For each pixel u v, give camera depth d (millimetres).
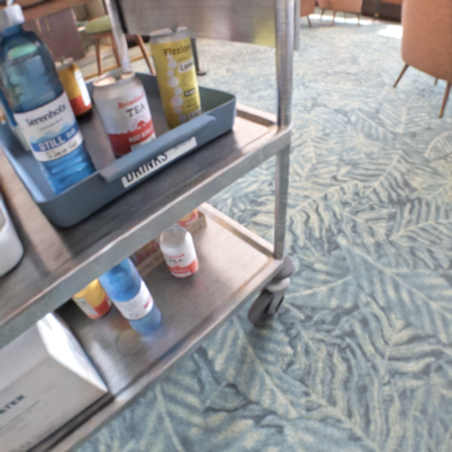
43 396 378
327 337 787
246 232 749
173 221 356
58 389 396
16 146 521
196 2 437
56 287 274
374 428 599
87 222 346
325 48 2846
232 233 762
